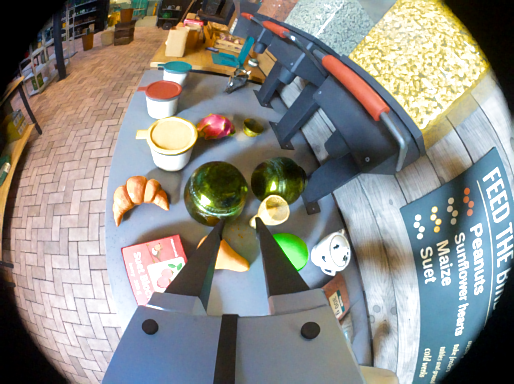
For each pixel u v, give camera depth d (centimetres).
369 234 42.7
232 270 31.7
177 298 5.8
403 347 19.5
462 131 13.6
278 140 58.2
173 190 34.2
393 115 13.1
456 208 17.2
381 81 13.3
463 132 13.4
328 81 20.4
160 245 25.0
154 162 34.9
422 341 14.1
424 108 9.4
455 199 17.5
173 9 255.4
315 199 46.8
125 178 29.8
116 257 22.3
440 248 20.4
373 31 10.7
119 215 24.5
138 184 26.3
